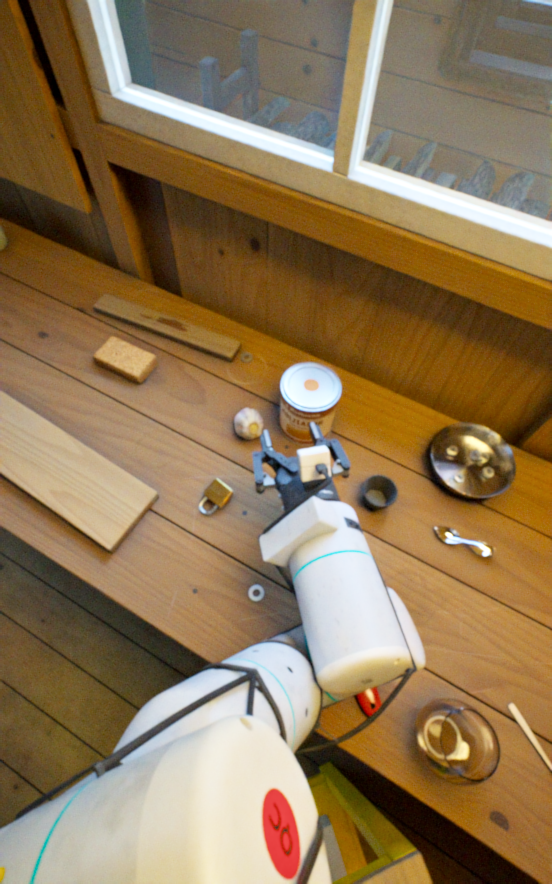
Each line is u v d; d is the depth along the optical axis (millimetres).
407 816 1263
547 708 631
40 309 978
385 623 440
